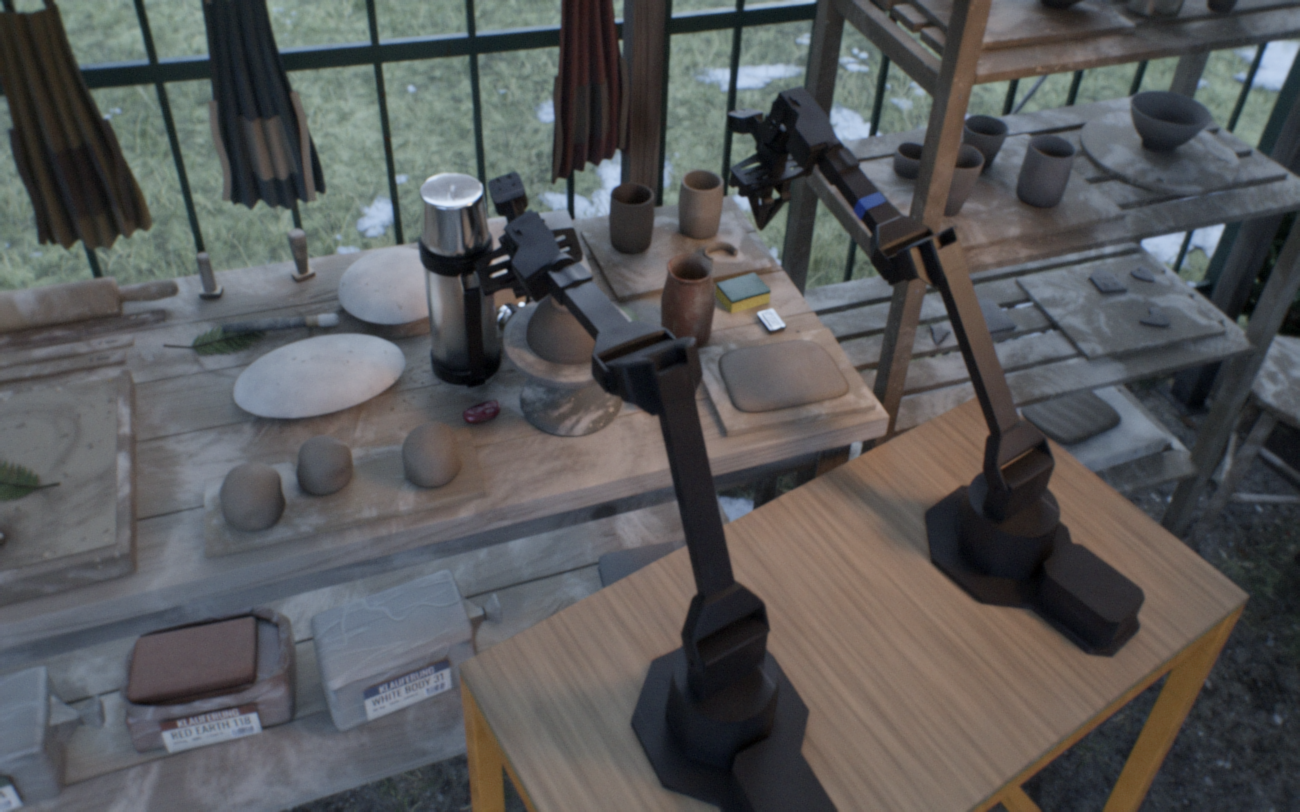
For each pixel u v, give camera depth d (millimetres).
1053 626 1424
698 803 1212
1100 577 1421
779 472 1692
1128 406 2542
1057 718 1323
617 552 2173
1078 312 2286
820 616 1415
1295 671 2438
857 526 1539
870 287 2338
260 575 1379
